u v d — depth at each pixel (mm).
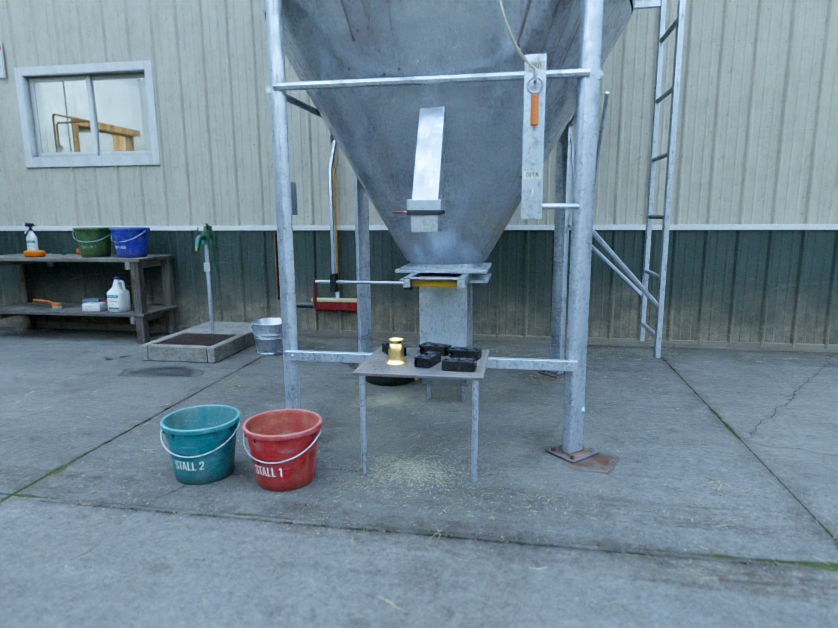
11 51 5184
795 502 2183
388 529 2015
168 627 1544
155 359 4340
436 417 3113
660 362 4216
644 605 1618
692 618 1565
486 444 2747
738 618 1564
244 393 3551
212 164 5074
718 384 3673
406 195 2830
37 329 5580
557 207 2342
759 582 1715
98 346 4843
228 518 2094
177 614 1594
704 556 1846
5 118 5334
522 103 2564
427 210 2357
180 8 4875
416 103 2509
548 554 1862
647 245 3220
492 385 3682
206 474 2347
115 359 4404
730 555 1850
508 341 4898
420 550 1888
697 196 4458
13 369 4137
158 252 5316
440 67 2398
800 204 4348
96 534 1995
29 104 5287
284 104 2554
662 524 2036
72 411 3245
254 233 5121
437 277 3001
